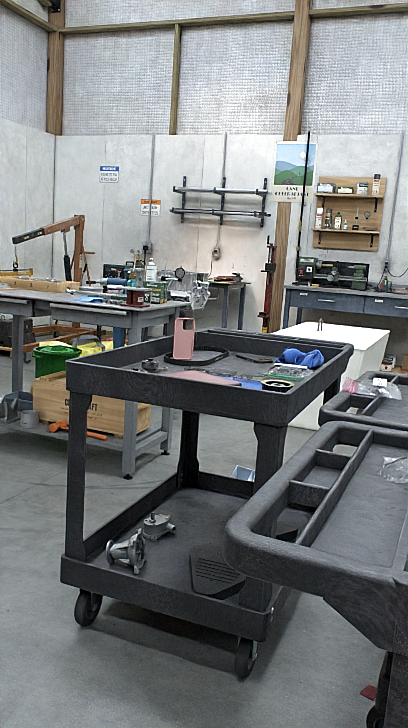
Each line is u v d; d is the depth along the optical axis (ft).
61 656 5.904
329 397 7.921
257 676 5.814
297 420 14.302
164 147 22.667
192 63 22.277
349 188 20.025
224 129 22.187
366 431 4.210
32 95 23.377
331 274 19.931
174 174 22.674
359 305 18.720
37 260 24.254
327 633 6.555
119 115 23.560
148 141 22.864
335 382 7.851
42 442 12.061
